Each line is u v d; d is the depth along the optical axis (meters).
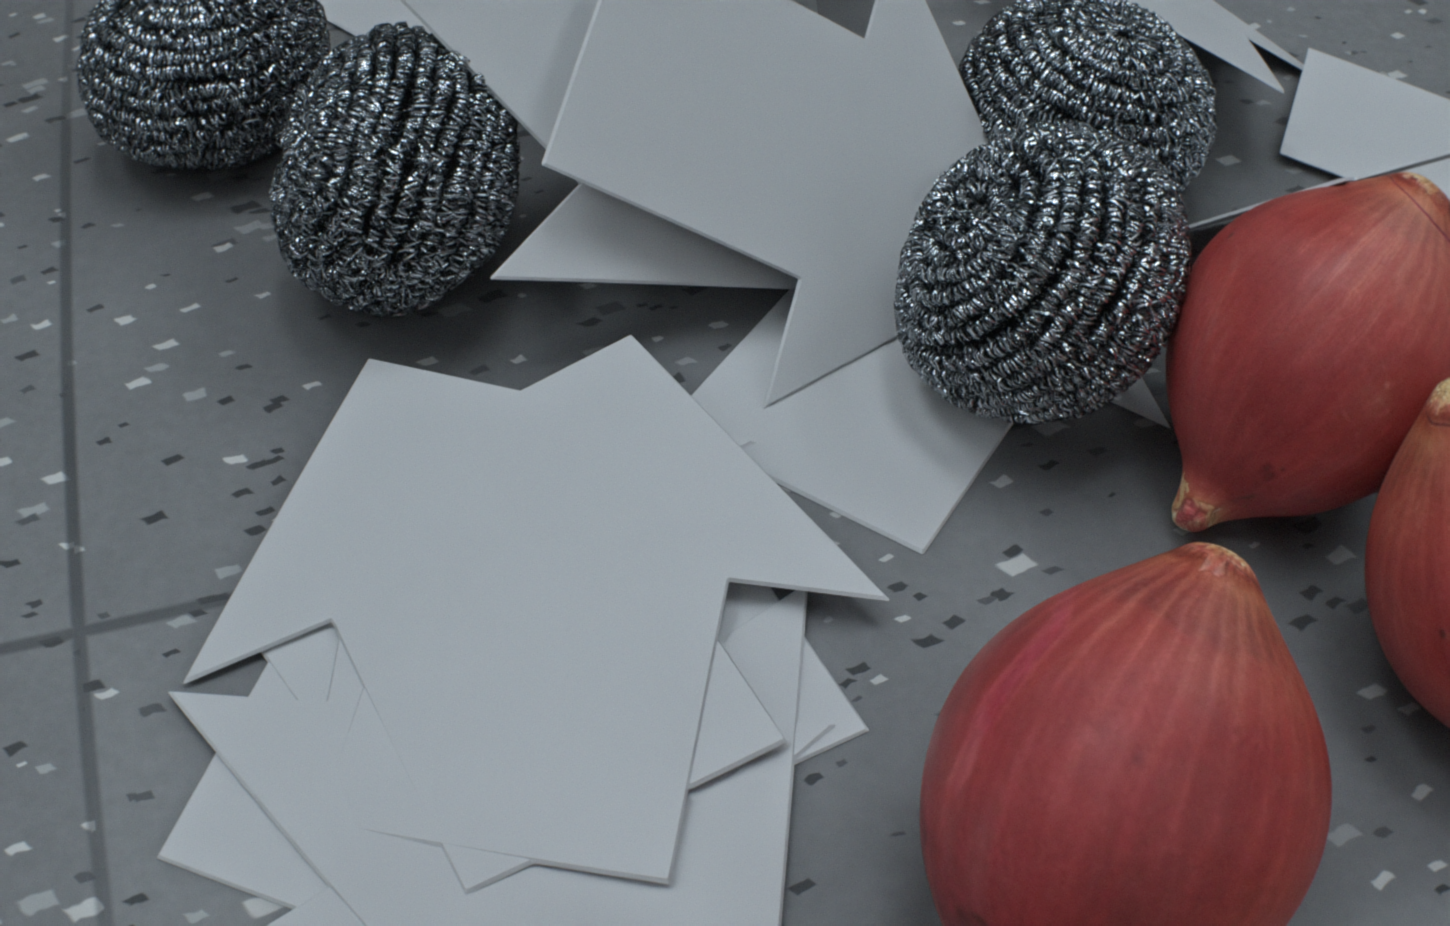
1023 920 0.222
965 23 0.480
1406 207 0.302
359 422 0.342
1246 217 0.318
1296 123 0.445
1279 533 0.336
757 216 0.357
